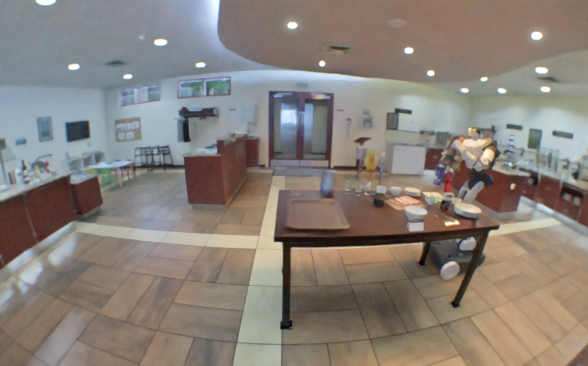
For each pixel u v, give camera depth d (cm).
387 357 113.8
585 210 205.5
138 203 354.6
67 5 109.0
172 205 354.4
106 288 152.7
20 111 260.1
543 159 334.6
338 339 132.0
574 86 193.7
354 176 574.1
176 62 417.4
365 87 593.3
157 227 276.0
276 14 200.5
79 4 117.3
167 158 638.6
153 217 304.8
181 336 125.1
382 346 122.9
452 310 143.5
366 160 658.0
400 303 160.7
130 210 322.9
